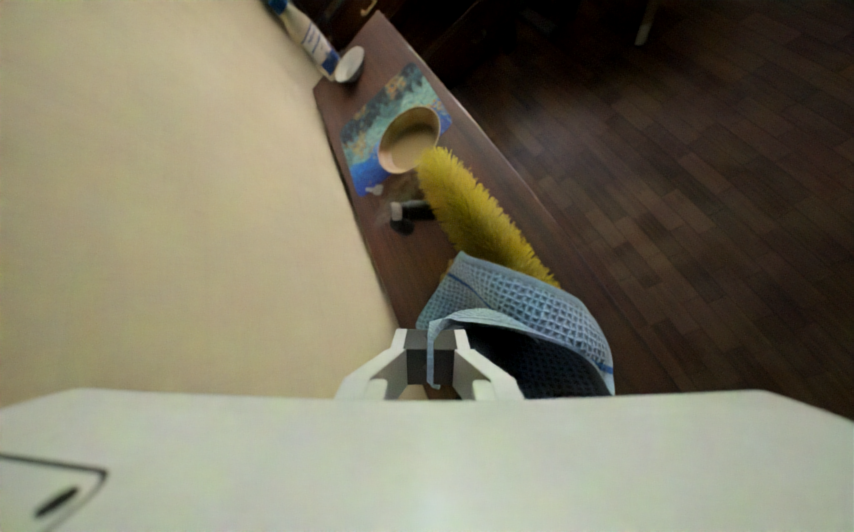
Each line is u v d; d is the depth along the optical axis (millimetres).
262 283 224
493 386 59
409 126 427
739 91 766
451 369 81
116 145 171
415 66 454
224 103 312
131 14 246
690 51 853
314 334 247
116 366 118
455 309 330
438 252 362
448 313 332
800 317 629
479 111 1282
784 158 691
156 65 242
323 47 535
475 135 363
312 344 238
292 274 264
